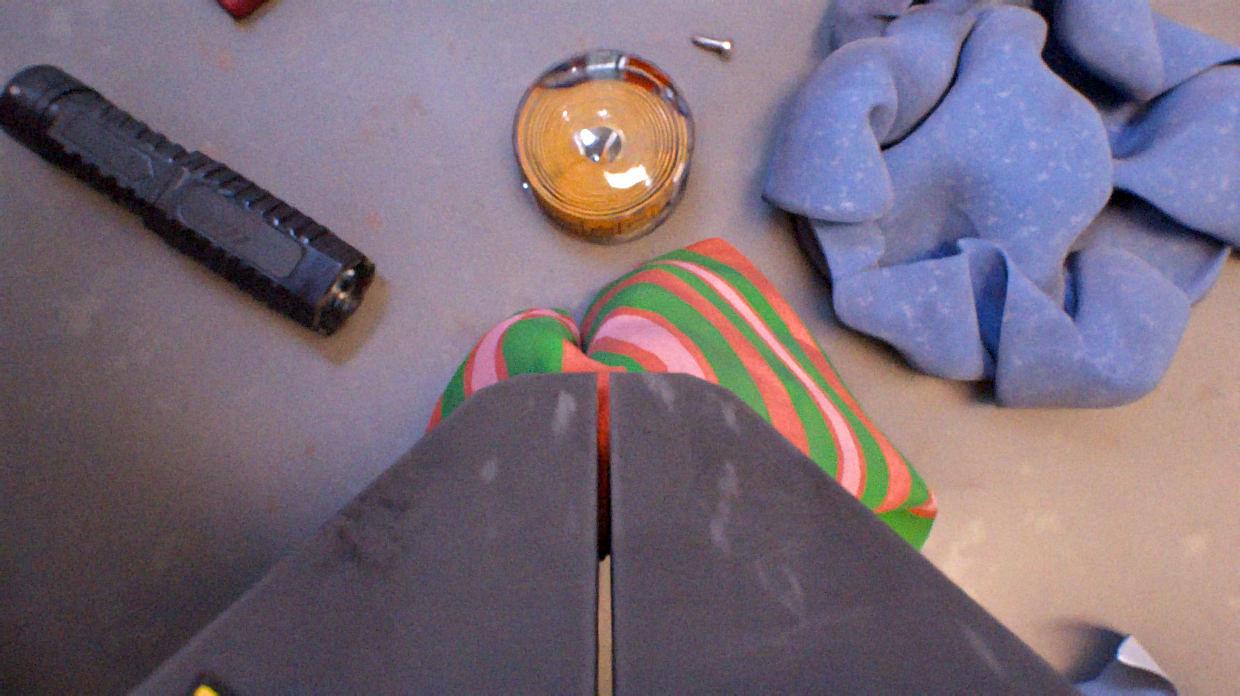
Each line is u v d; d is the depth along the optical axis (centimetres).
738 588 7.3
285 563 7.6
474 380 17.1
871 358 32.2
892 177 29.4
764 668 6.4
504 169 33.4
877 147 27.8
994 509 31.4
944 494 31.5
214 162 31.0
